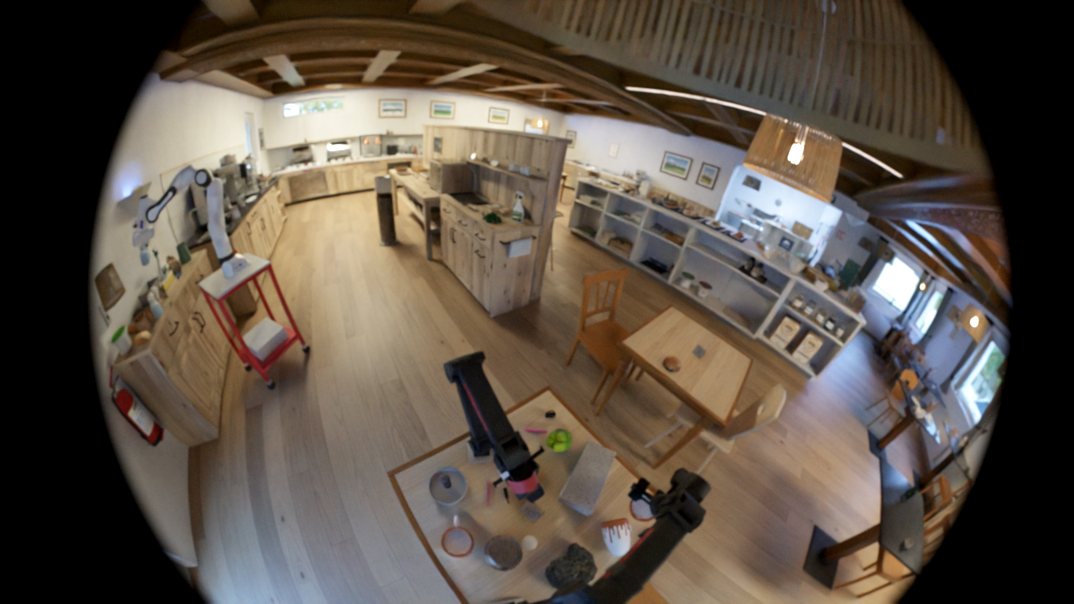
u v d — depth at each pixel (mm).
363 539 843
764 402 1159
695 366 1298
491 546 439
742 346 2771
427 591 732
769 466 1479
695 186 6078
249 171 1969
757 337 2884
